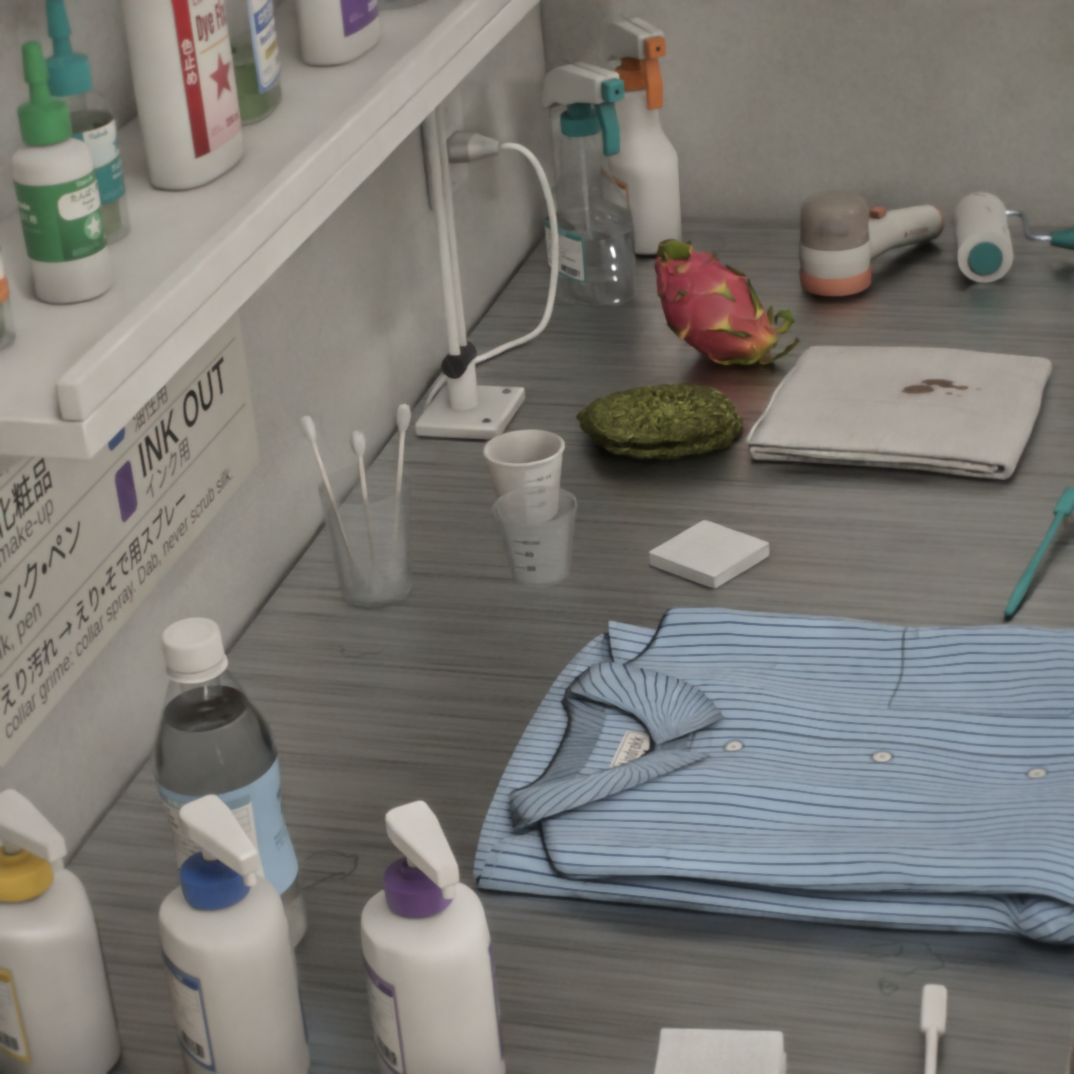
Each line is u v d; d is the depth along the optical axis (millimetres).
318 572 1786
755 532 1787
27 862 1258
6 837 1234
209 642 1292
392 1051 1243
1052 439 1881
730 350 2033
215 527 1687
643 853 1397
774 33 2282
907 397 1924
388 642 1688
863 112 2294
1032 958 1329
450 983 1214
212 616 1691
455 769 1540
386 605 1734
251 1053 1255
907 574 1714
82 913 1265
